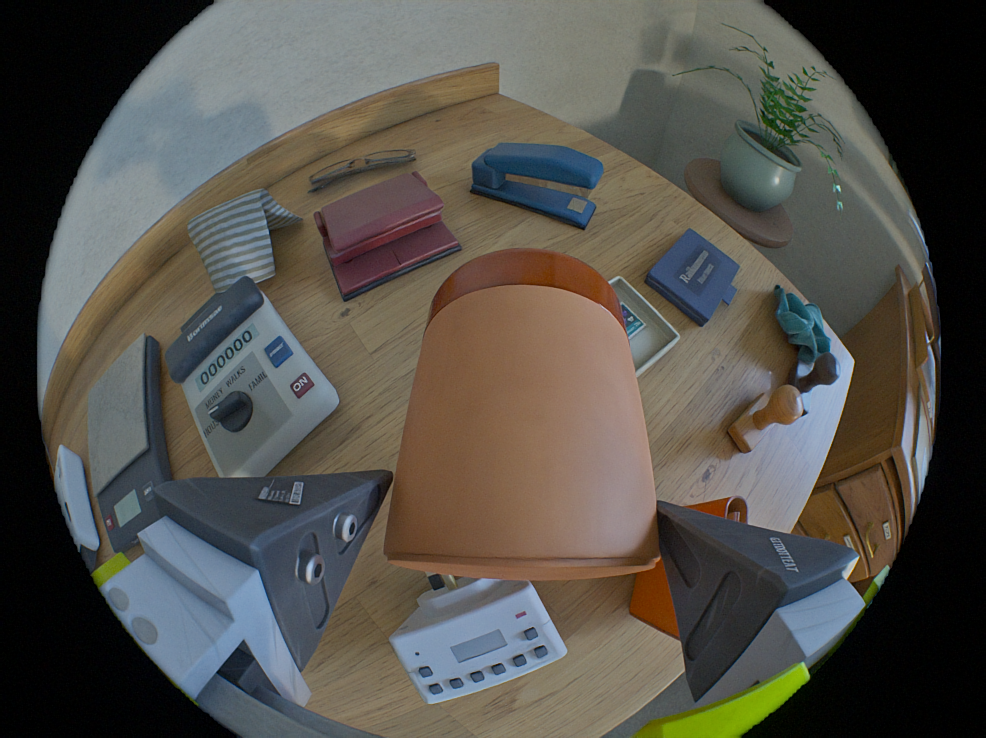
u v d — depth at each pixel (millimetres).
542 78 536
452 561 64
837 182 519
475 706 146
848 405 490
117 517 162
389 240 290
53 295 156
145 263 302
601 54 545
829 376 188
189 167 283
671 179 1064
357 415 239
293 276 301
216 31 153
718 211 563
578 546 62
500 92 517
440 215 297
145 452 193
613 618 173
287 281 299
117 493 171
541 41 456
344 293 277
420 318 275
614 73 614
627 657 159
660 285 278
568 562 61
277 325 237
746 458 217
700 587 52
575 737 128
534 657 112
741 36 447
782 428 226
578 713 139
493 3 346
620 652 161
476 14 355
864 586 453
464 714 142
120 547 151
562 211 319
